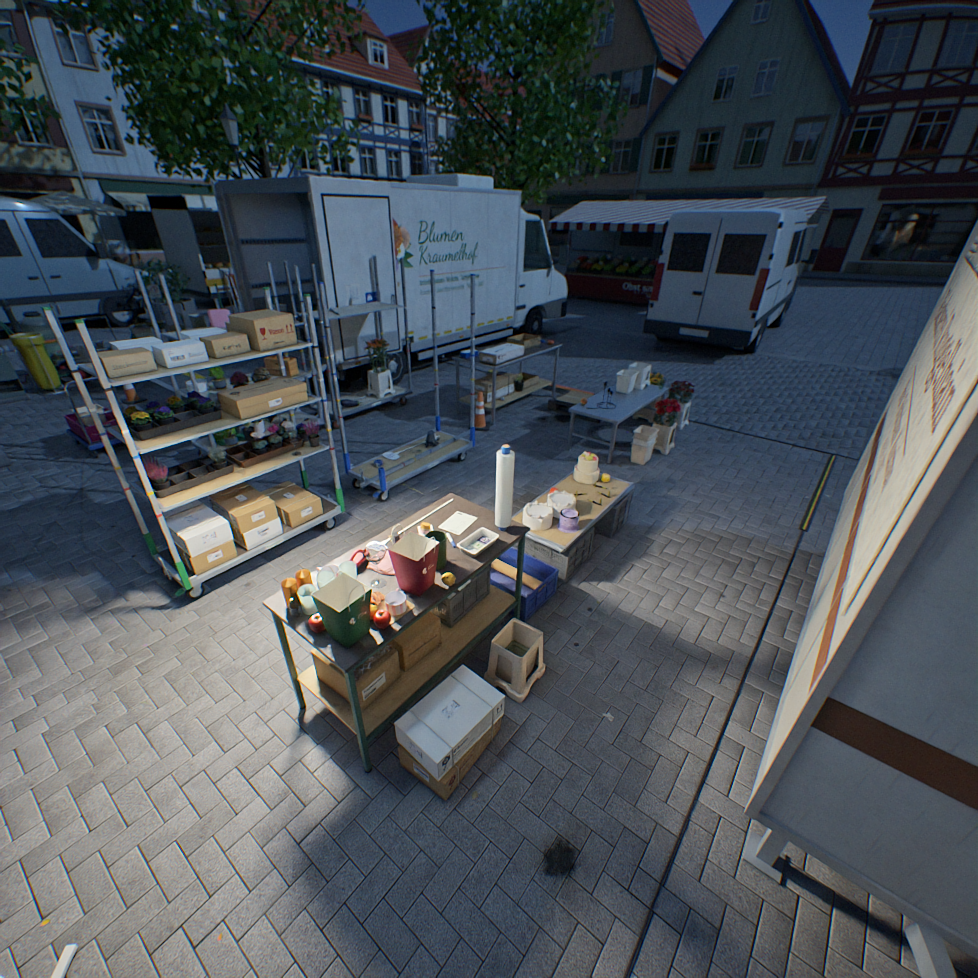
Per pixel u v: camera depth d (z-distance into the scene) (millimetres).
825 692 1424
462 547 2601
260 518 3612
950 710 1255
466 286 8165
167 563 3475
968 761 1278
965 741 1263
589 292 15555
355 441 5861
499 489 2657
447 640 2816
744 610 3414
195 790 2317
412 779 2368
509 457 2549
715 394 7540
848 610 1558
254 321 3115
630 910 1934
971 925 1450
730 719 2667
